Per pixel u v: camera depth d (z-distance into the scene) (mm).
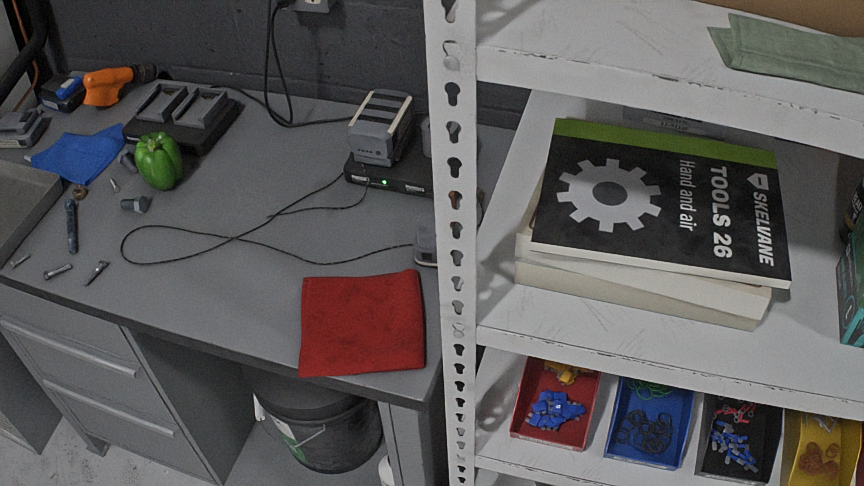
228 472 1713
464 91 567
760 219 759
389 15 1338
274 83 1545
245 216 1249
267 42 1276
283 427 1563
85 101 1443
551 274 799
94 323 1263
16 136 1401
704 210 770
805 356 740
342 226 1224
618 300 796
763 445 991
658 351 757
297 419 1487
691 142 849
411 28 1346
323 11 1308
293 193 1284
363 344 1053
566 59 522
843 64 519
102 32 1575
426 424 1194
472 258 706
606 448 964
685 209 772
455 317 782
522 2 583
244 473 1720
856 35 547
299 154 1356
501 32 550
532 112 1040
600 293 797
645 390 1070
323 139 1383
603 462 995
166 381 1379
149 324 1095
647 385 1054
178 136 1357
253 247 1198
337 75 1480
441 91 574
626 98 529
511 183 939
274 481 1705
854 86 492
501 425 1044
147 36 1547
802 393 708
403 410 1116
